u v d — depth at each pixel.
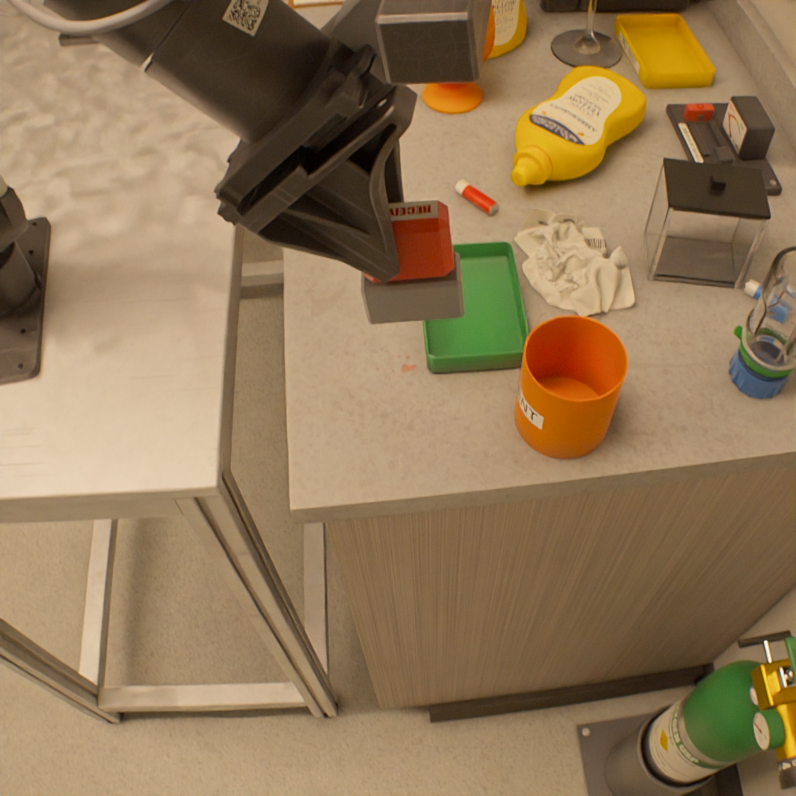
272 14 0.306
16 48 0.994
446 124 0.912
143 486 0.646
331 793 1.354
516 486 0.672
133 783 1.359
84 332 0.730
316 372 0.734
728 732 0.859
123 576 1.574
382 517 0.694
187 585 1.564
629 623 1.065
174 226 0.798
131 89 0.925
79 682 1.244
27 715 1.420
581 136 0.825
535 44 0.997
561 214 0.803
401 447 0.692
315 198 0.367
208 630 1.516
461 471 0.679
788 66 0.884
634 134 0.901
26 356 0.705
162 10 0.285
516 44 0.984
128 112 0.901
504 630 1.016
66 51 0.980
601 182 0.859
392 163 0.385
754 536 0.847
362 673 1.470
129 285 0.759
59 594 1.552
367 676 1.467
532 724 1.414
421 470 0.681
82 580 1.569
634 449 0.687
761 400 0.710
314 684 1.201
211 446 0.664
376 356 0.742
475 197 0.830
